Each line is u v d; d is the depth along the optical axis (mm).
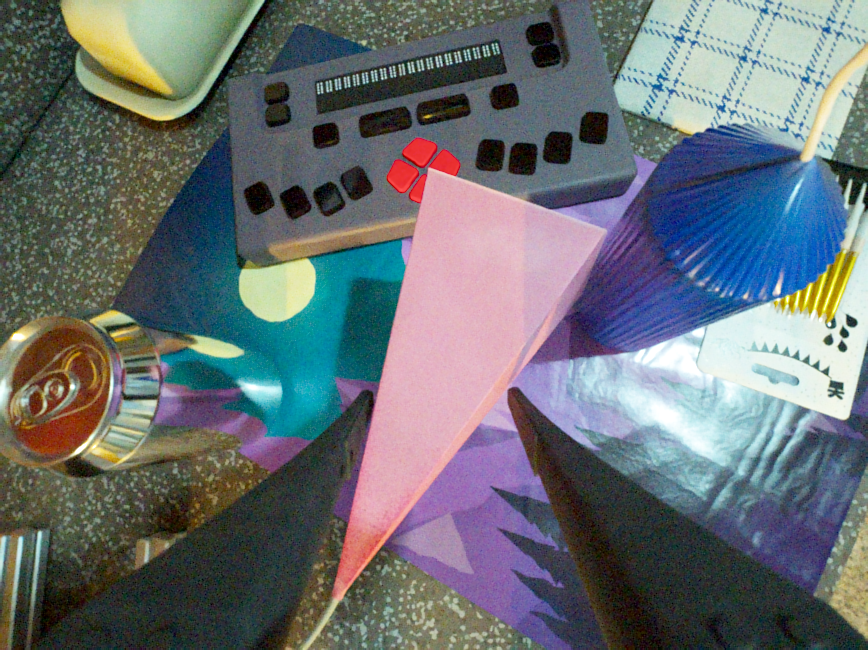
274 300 292
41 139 341
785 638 56
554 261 144
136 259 311
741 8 287
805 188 112
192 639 58
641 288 164
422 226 157
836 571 227
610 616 73
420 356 154
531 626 239
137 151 327
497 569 246
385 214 264
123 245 314
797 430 240
